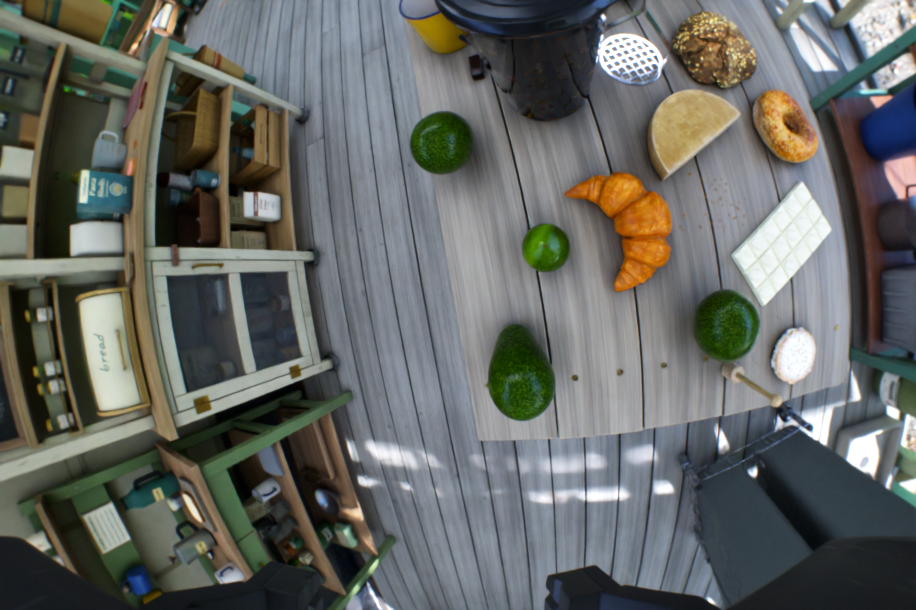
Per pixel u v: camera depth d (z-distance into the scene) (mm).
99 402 554
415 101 1222
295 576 55
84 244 557
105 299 585
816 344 223
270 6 1575
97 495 531
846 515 291
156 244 1006
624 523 1057
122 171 723
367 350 1424
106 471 585
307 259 1411
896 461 459
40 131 363
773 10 570
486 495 1281
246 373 1012
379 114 1292
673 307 298
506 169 351
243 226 1309
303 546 1086
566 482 1144
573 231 332
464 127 287
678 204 285
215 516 673
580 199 325
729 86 230
